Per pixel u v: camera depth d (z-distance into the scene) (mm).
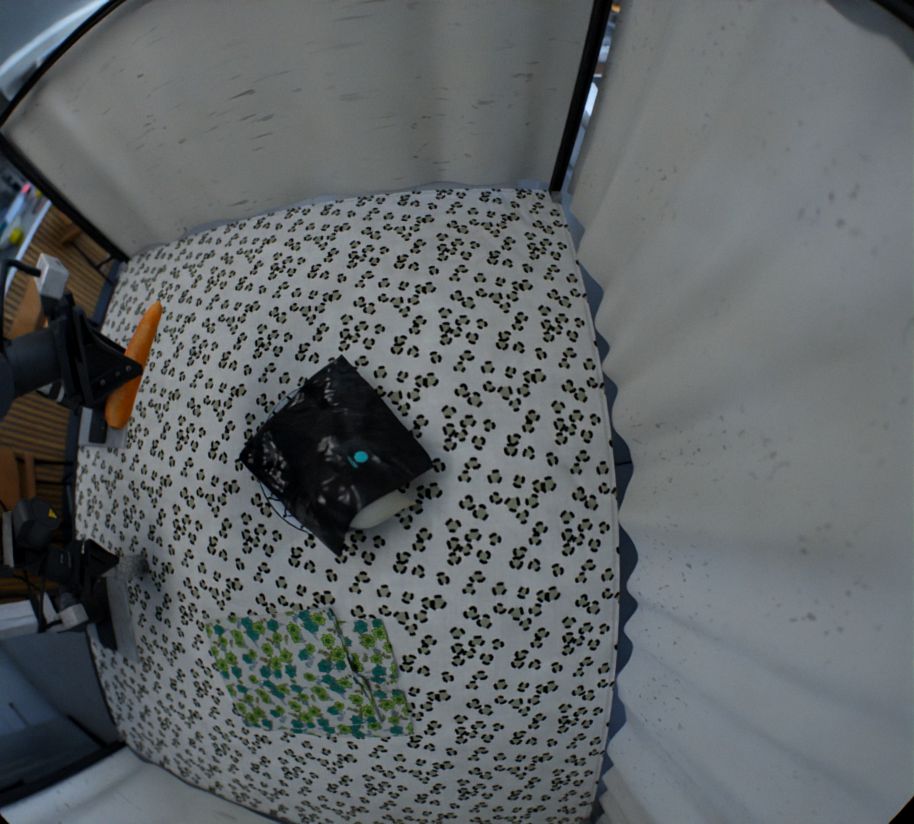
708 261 244
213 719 353
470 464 479
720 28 112
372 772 338
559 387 505
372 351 527
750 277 206
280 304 558
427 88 410
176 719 341
